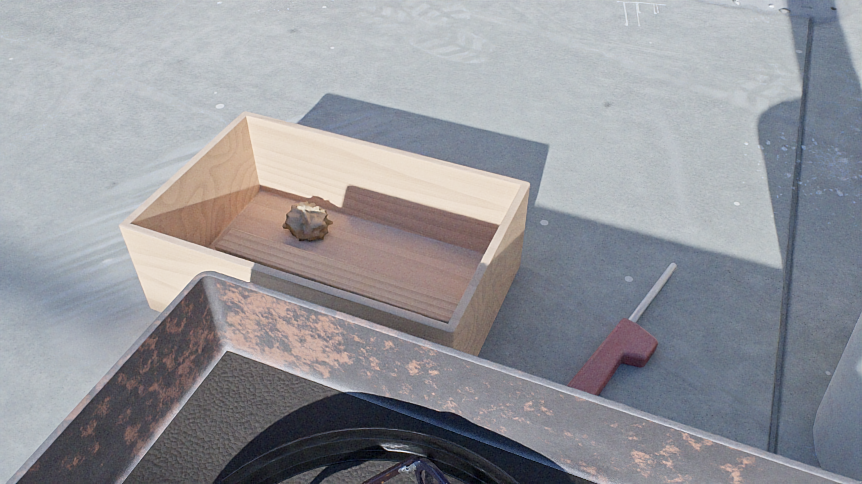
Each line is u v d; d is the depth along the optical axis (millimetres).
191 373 626
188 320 601
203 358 637
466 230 913
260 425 606
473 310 732
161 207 827
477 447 592
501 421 573
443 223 921
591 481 570
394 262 915
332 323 578
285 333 614
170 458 584
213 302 625
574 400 522
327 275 872
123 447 564
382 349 574
